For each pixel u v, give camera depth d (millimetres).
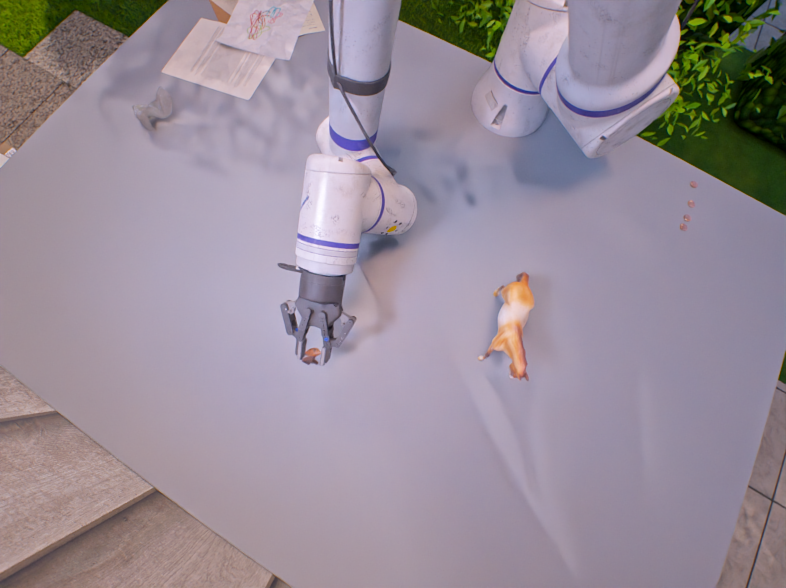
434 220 692
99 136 729
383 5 314
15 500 395
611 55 351
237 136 733
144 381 605
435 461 583
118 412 591
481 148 736
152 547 452
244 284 653
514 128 718
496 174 721
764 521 1229
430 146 734
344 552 545
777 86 1428
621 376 623
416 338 634
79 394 596
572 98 455
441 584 536
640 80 401
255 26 806
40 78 1672
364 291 653
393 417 599
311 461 579
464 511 564
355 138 492
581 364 627
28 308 633
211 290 648
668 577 541
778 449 1294
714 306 659
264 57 787
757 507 1241
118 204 689
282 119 745
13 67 1688
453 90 773
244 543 545
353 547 547
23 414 532
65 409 589
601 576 541
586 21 317
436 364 623
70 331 624
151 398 598
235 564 510
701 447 593
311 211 429
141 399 597
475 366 623
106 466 540
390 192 507
